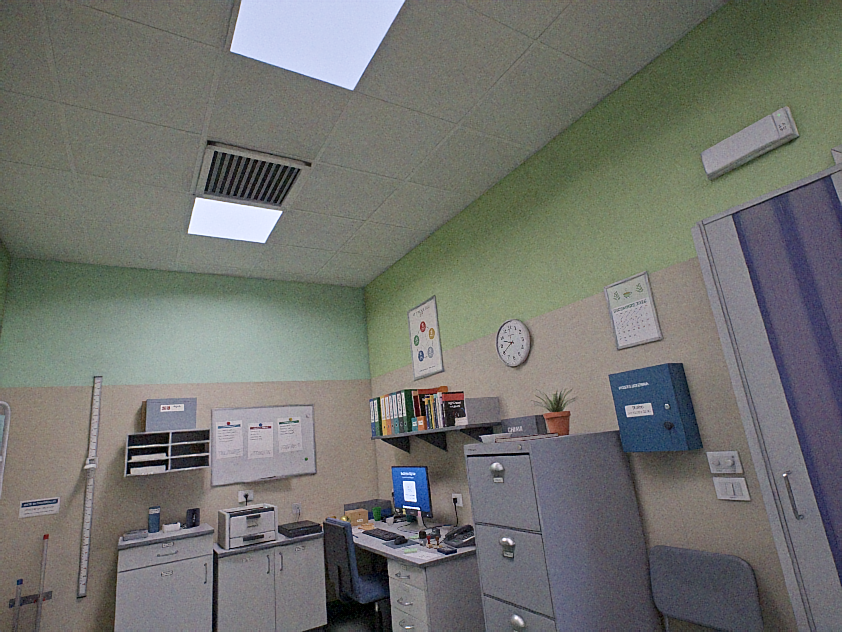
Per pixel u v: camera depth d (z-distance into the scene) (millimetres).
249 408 4061
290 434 4178
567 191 2627
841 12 1611
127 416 3606
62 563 3192
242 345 4187
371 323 4780
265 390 4182
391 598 2725
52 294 3574
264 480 3978
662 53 2173
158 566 3101
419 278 3991
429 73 2155
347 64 2043
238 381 4088
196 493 3701
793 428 1577
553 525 1860
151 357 3798
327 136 2518
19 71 1925
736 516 1817
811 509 1525
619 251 2322
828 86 1633
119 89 2067
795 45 1723
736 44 1898
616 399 2170
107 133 2329
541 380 2728
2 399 3263
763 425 1648
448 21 1895
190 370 3918
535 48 2074
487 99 2361
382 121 2445
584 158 2535
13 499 3154
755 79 1832
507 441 2080
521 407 2860
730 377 1734
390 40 1954
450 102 2356
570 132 2628
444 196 3271
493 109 2439
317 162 2734
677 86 2103
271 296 4444
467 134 2621
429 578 2458
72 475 3345
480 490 2173
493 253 3159
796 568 1544
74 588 3189
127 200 2928
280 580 3408
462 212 3491
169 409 3580
